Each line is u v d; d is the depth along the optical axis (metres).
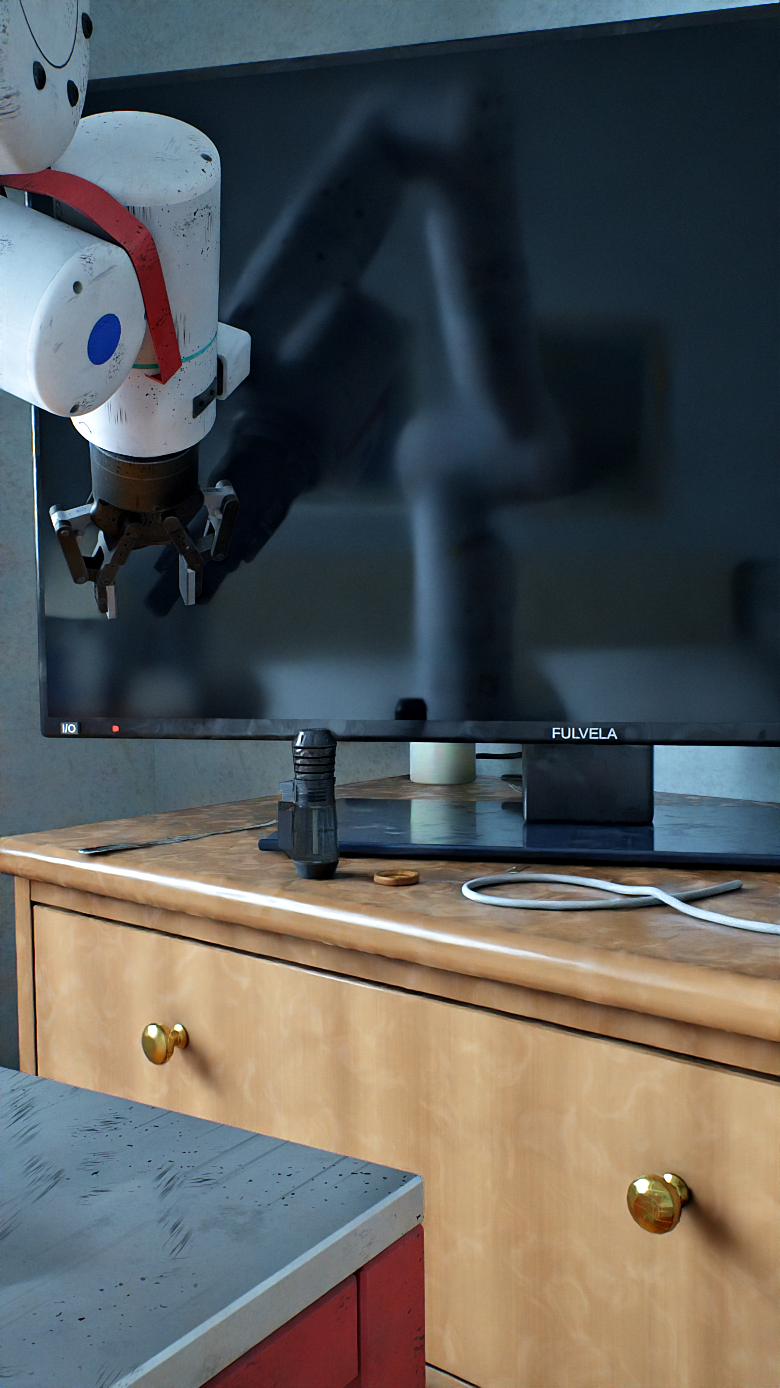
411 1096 0.823
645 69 0.968
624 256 0.980
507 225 0.998
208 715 1.080
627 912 0.790
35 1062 1.093
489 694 1.026
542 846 0.942
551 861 0.950
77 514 0.963
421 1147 0.820
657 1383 0.718
